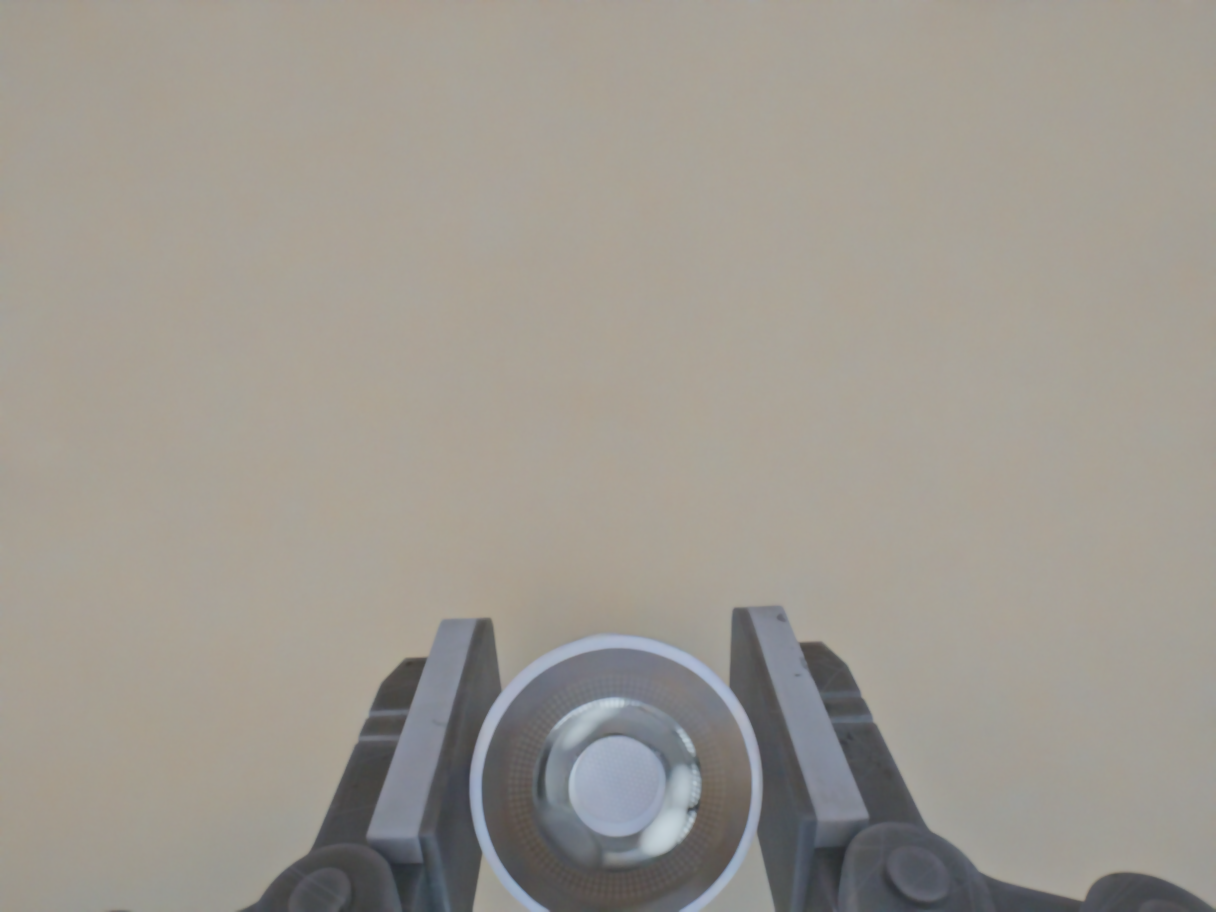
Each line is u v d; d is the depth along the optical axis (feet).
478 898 0.403
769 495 0.435
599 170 0.454
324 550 0.421
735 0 0.471
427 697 0.268
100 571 0.414
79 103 0.445
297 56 0.454
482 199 0.449
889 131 0.465
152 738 0.405
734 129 0.461
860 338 0.449
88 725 0.405
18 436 0.421
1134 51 0.480
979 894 0.183
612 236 0.449
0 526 0.415
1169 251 0.464
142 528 0.418
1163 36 0.482
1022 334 0.453
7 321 0.428
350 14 0.459
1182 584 0.440
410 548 0.423
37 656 0.407
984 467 0.443
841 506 0.436
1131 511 0.444
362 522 0.424
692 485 0.434
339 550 0.421
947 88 0.470
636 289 0.446
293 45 0.455
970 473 0.442
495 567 0.424
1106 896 0.180
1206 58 0.482
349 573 0.420
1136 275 0.461
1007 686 0.429
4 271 0.431
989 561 0.436
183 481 0.422
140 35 0.452
